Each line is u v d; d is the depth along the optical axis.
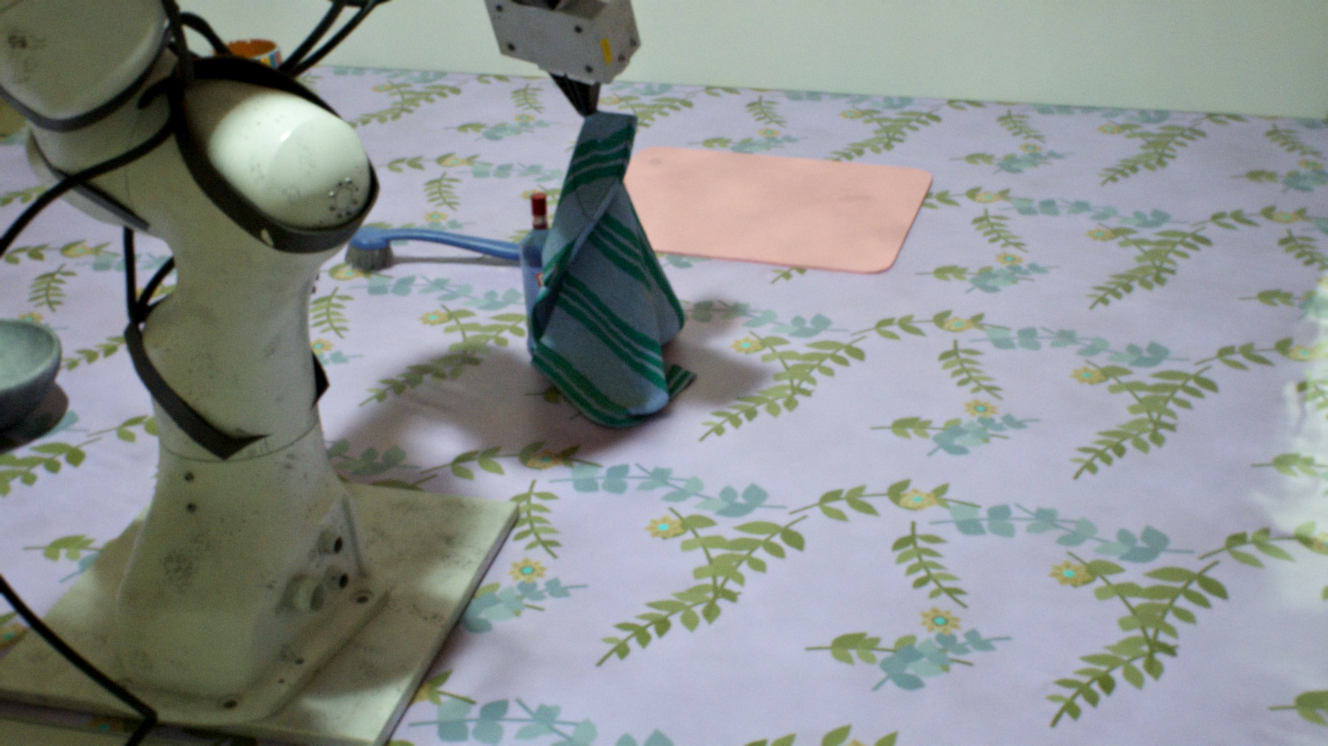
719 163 1.998
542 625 1.250
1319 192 1.880
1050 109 2.127
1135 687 1.168
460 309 1.700
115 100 1.029
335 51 2.348
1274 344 1.583
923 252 1.779
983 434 1.461
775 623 1.243
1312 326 1.611
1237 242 1.776
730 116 2.142
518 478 1.425
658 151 2.036
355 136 1.078
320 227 1.052
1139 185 1.912
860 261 1.756
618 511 1.377
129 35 0.986
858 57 2.172
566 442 1.472
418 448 1.471
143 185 1.072
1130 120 2.085
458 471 1.437
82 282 1.783
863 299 1.690
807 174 1.960
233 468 1.168
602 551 1.329
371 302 1.720
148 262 1.820
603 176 1.467
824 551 1.319
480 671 1.206
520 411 1.521
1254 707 1.146
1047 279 1.715
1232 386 1.518
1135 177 1.932
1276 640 1.207
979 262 1.754
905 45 2.150
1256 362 1.554
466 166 2.026
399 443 1.480
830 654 1.210
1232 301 1.660
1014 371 1.554
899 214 1.855
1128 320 1.633
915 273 1.737
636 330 1.485
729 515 1.366
